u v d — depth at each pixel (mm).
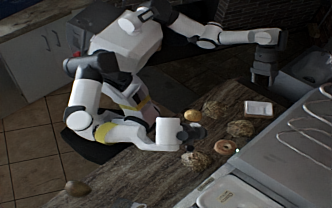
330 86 1587
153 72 2917
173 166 1449
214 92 1722
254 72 1538
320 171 1156
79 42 1370
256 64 1518
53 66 2394
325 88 1397
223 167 1234
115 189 1370
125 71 1369
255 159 1169
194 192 1167
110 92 1652
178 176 1422
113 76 1477
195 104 1666
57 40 2181
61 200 1328
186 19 1509
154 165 1447
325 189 1115
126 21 1213
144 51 1327
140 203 1340
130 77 1517
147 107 1840
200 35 1557
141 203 1340
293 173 1145
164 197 1361
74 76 1265
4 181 2233
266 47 1440
